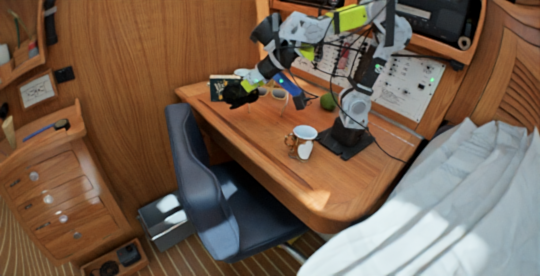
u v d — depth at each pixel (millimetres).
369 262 310
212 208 440
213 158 1203
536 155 293
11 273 632
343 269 323
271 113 753
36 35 398
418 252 300
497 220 273
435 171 375
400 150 656
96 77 619
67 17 465
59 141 470
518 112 463
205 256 1076
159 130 886
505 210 275
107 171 799
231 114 722
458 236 290
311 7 828
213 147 974
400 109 761
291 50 476
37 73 467
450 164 382
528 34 315
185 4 700
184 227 1087
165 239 1027
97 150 732
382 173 562
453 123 640
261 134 648
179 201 1155
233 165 964
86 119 655
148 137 864
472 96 567
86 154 558
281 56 501
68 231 603
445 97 634
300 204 528
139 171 909
